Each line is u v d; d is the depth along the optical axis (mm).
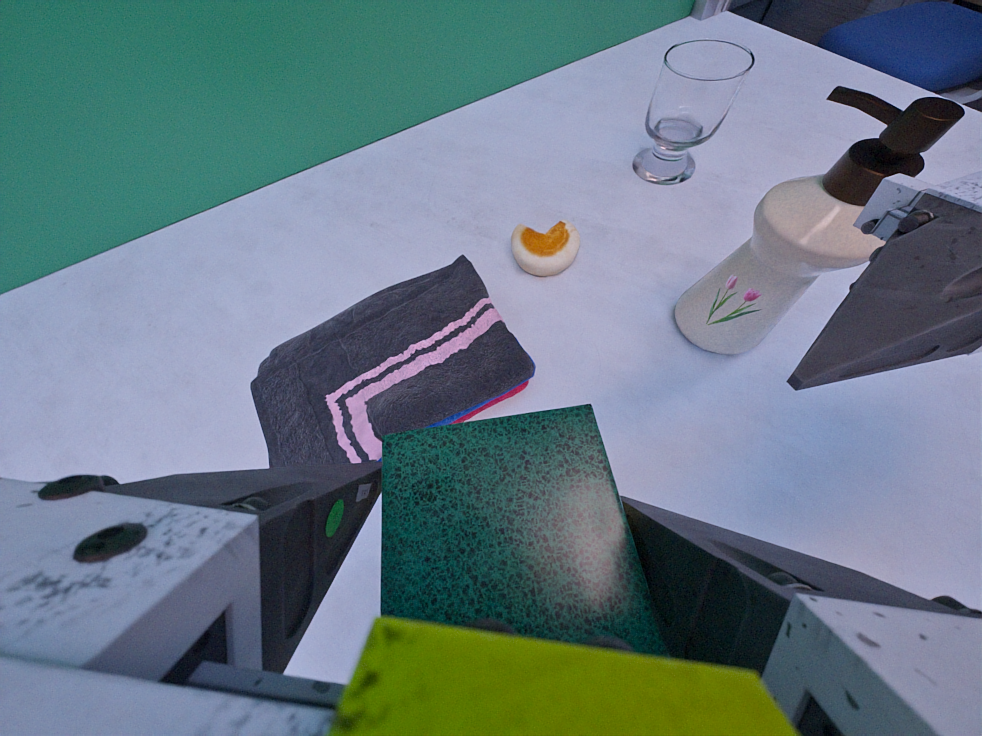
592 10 468
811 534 216
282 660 57
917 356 100
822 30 1491
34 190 346
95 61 301
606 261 333
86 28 285
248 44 338
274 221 412
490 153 431
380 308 276
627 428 258
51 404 321
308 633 219
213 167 404
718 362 275
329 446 223
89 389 325
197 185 410
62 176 348
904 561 206
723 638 56
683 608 66
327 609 224
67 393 325
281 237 397
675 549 71
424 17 387
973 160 346
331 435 226
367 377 248
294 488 68
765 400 257
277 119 397
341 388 246
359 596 226
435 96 460
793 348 274
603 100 460
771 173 366
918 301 91
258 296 358
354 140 455
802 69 448
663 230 344
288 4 330
